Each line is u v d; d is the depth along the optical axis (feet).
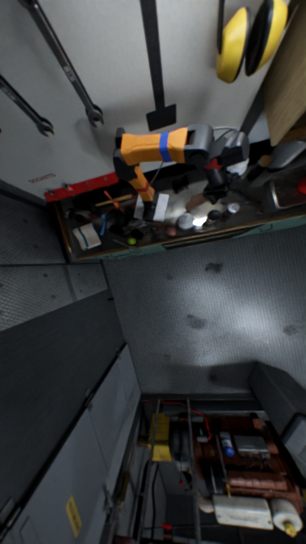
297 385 4.983
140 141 1.252
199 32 1.014
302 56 1.140
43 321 3.197
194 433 5.273
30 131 1.473
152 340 6.370
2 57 0.976
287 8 0.889
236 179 1.528
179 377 6.383
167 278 5.950
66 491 2.752
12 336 2.595
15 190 3.074
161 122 1.613
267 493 3.836
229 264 5.532
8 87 1.125
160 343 6.330
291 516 3.534
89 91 1.235
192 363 6.218
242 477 4.007
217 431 5.330
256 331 5.671
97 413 3.919
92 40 0.969
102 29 0.933
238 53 0.965
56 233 4.121
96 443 3.665
